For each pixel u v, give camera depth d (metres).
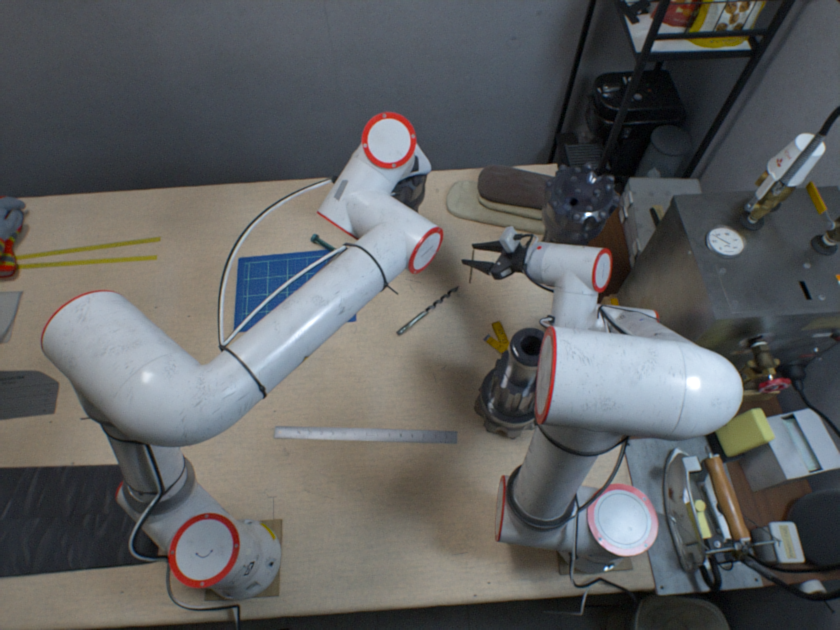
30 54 1.513
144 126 1.764
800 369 1.058
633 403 0.581
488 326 1.322
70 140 1.792
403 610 1.834
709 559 1.005
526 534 0.907
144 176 1.961
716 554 0.979
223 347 0.666
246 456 1.189
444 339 1.309
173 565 0.886
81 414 1.239
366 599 1.060
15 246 1.454
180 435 0.615
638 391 0.579
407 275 1.392
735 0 1.091
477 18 1.511
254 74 1.622
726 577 1.071
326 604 1.057
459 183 1.501
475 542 1.103
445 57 1.614
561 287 0.989
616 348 0.597
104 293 0.678
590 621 1.809
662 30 1.203
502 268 1.068
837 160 1.042
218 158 1.909
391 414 1.227
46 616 1.054
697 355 0.594
